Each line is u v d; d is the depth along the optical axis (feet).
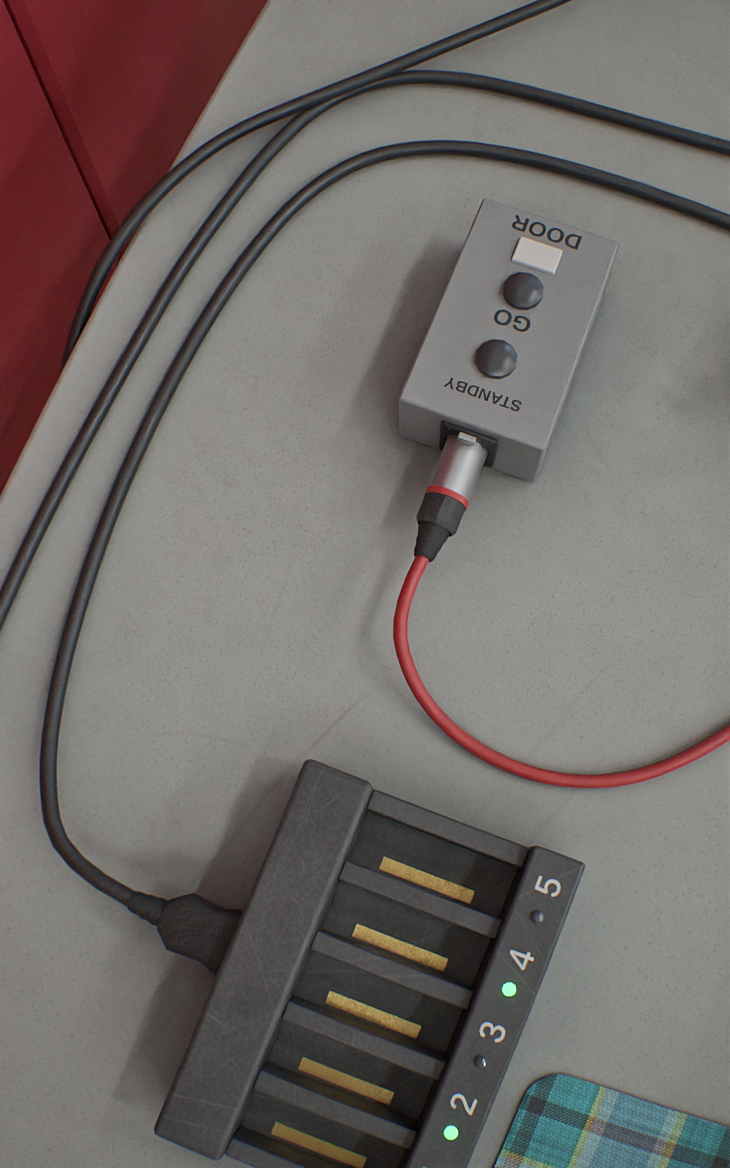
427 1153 1.301
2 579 1.674
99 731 1.607
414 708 1.599
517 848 1.424
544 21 1.913
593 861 1.532
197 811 1.572
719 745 1.546
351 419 1.718
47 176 2.601
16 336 2.767
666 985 1.481
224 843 1.559
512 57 1.892
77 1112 1.464
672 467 1.678
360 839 1.515
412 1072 1.429
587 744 1.575
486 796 1.562
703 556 1.640
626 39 1.897
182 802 1.576
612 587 1.634
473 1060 1.331
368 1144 1.405
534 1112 1.437
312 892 1.394
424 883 1.495
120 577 1.667
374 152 1.818
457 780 1.570
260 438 1.716
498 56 1.894
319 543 1.669
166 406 1.722
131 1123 1.458
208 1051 1.345
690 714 1.580
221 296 1.758
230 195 1.807
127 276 1.802
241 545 1.673
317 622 1.637
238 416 1.727
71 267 2.910
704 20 1.906
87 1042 1.490
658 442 1.690
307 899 1.392
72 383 1.755
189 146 1.866
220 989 1.366
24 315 2.765
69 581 1.669
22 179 2.498
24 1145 1.452
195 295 1.787
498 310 1.598
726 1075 1.443
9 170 2.428
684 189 1.807
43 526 1.672
